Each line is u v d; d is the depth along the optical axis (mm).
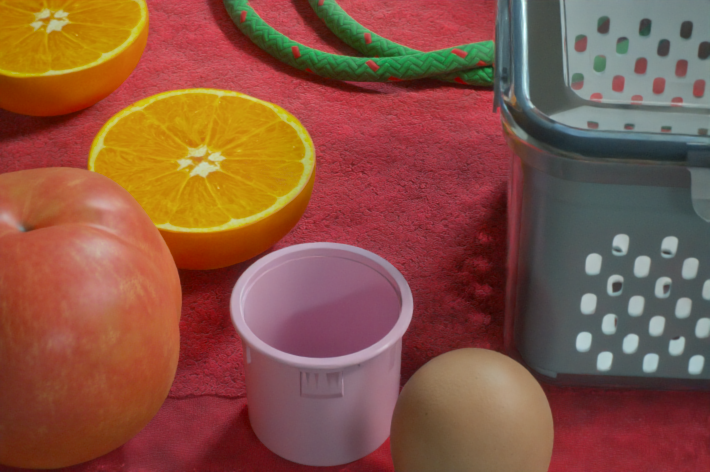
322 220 571
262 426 486
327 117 613
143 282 454
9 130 608
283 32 654
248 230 521
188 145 548
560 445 494
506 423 430
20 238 449
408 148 599
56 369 438
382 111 616
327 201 578
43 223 459
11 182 470
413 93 623
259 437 491
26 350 436
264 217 523
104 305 443
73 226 455
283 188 533
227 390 512
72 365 439
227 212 524
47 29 600
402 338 528
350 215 573
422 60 614
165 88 627
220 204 527
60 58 587
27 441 451
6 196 463
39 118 613
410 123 610
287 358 457
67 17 606
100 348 442
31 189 466
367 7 667
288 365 457
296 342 510
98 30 600
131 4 613
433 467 434
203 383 514
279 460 490
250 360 472
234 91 569
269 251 559
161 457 492
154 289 457
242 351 524
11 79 580
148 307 453
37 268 441
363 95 623
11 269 441
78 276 442
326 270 495
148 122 557
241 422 502
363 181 586
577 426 499
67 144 602
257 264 485
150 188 533
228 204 527
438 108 616
